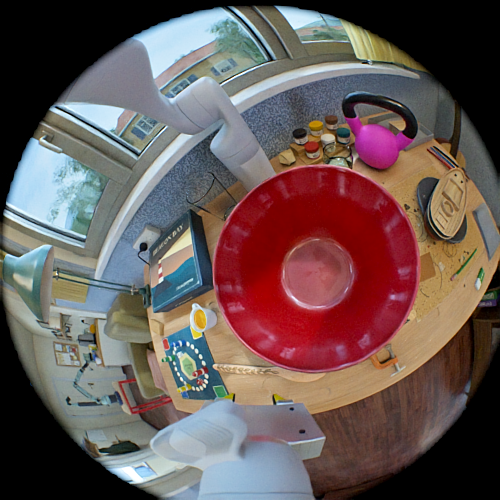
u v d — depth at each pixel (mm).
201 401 347
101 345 837
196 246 406
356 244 253
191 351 399
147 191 333
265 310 266
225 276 246
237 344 345
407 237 129
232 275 258
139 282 798
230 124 189
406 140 149
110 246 410
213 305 403
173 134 318
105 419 811
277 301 297
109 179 325
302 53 136
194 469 457
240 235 269
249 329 211
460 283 129
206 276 386
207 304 413
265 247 312
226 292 235
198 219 484
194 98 132
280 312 277
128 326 662
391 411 443
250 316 237
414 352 164
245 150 250
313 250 313
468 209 114
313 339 209
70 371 863
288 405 134
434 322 156
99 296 708
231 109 170
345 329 197
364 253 238
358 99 146
